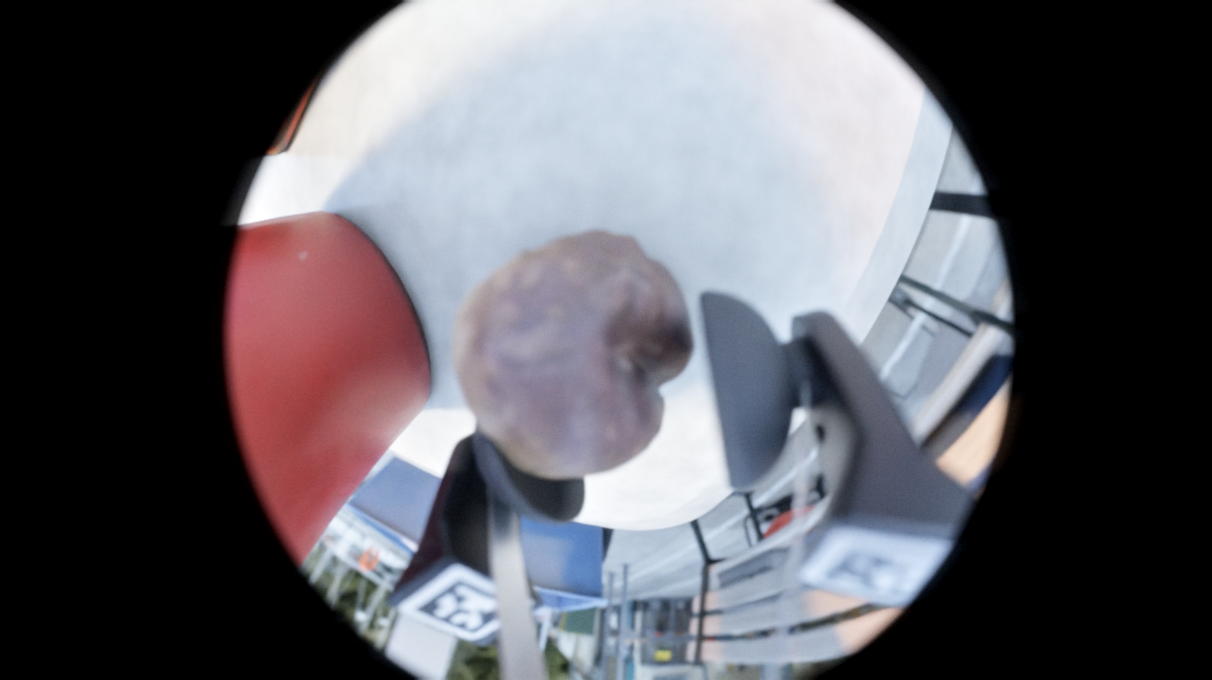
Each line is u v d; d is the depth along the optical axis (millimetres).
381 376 59
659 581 2669
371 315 56
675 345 53
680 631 3273
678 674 2547
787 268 63
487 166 55
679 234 61
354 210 59
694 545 1706
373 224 62
